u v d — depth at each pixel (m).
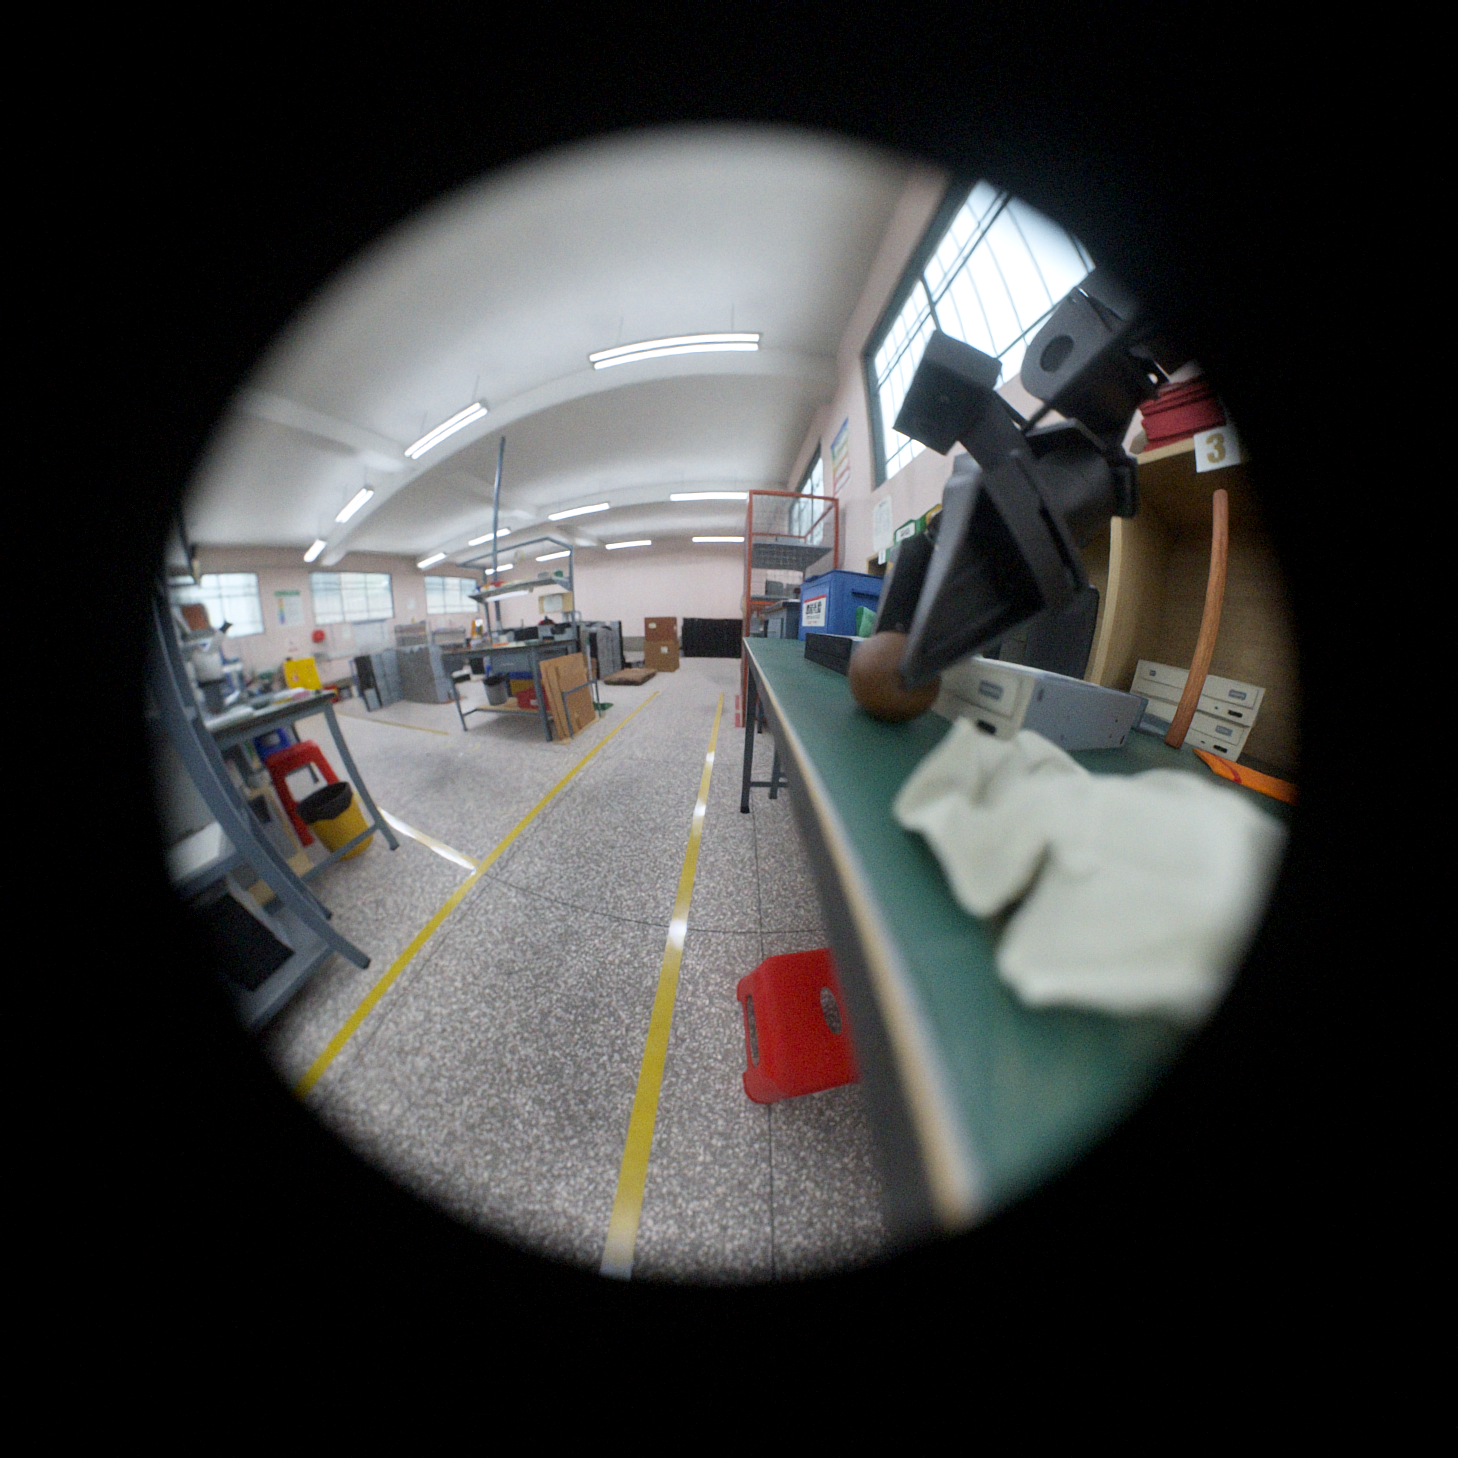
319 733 1.193
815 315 0.708
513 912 0.550
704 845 0.949
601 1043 0.286
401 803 0.816
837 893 0.050
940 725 0.127
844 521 1.587
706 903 0.702
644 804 1.174
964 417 0.068
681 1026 0.352
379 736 1.432
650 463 2.855
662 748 1.740
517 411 1.226
